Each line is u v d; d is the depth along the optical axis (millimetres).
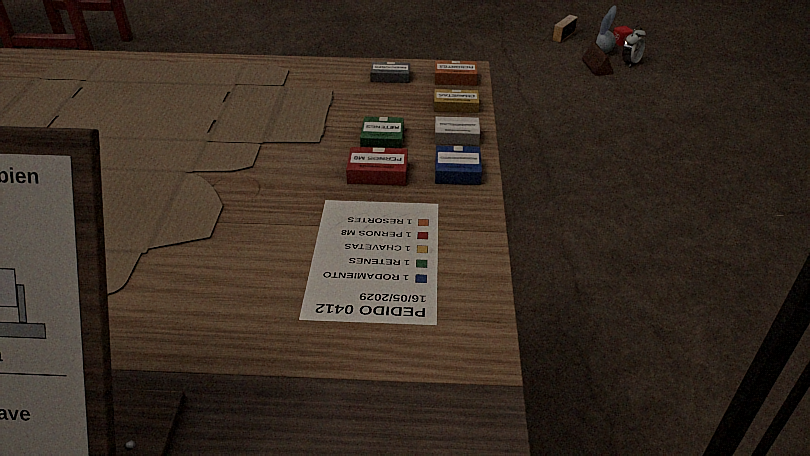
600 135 2462
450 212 870
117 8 2923
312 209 872
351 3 3378
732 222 2088
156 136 996
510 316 733
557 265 1934
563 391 1602
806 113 2593
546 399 1584
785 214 2120
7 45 2664
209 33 3098
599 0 3432
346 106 1072
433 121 1040
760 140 2445
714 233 2047
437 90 1077
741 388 1051
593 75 2815
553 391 1602
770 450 1487
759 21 3248
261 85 1116
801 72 2850
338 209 872
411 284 769
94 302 471
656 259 1956
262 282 770
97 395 483
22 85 1110
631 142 2428
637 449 1486
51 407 485
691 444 1497
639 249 1989
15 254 466
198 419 632
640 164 2323
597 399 1586
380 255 806
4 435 491
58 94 1088
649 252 1979
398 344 702
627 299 1834
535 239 2019
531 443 1495
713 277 1901
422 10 3318
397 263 795
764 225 2078
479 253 811
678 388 1611
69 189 456
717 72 2844
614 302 1825
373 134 977
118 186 902
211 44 3011
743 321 1776
